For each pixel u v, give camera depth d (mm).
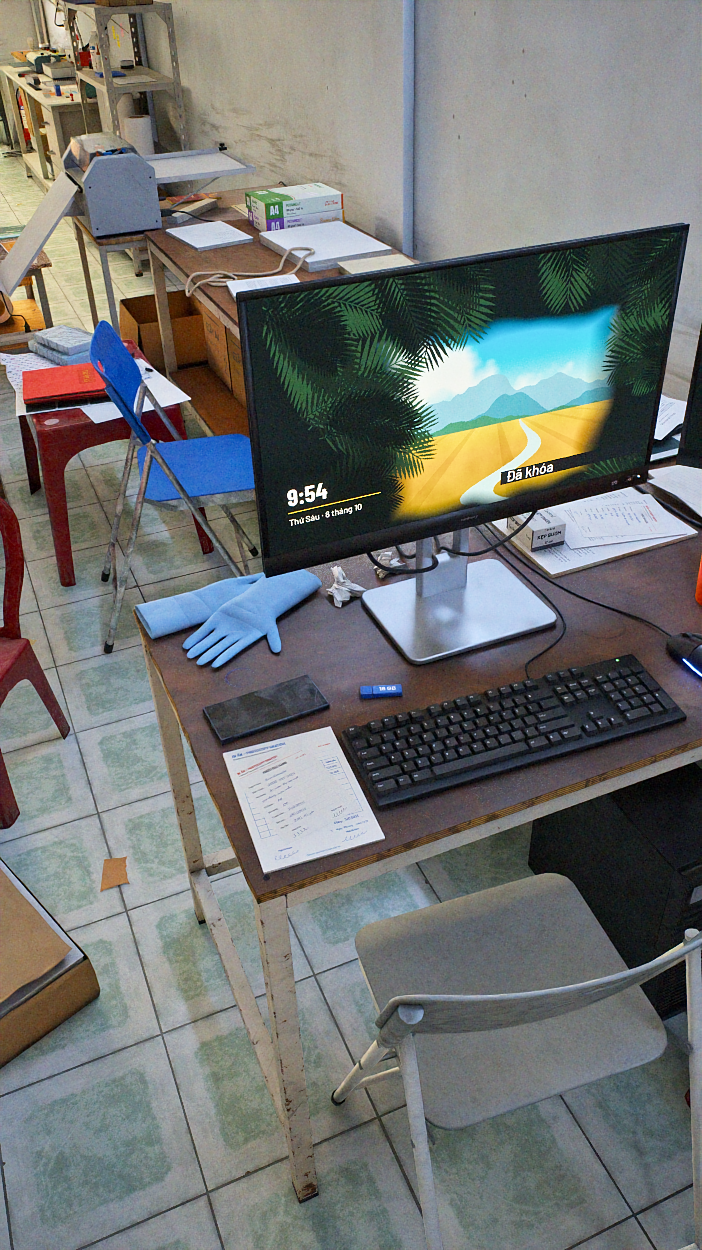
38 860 2114
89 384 2894
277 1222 1509
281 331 1118
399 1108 1649
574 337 1283
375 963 1370
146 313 4179
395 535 1343
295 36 3759
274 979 1179
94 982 1805
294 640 1458
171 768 1706
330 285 1110
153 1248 1485
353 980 1850
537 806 1202
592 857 1771
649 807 1633
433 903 1989
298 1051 1288
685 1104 1638
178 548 3161
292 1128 1391
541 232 2587
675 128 2045
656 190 2145
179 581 3001
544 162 2496
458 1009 964
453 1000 928
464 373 1246
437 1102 1207
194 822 1800
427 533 1363
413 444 1274
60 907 2010
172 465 2676
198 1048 1747
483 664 1397
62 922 1979
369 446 1249
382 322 1162
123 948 1924
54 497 2845
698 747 1273
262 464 1202
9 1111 1665
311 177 3975
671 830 1591
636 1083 1670
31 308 4757
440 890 2015
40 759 2373
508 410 1305
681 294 2156
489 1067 1244
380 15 3013
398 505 1318
